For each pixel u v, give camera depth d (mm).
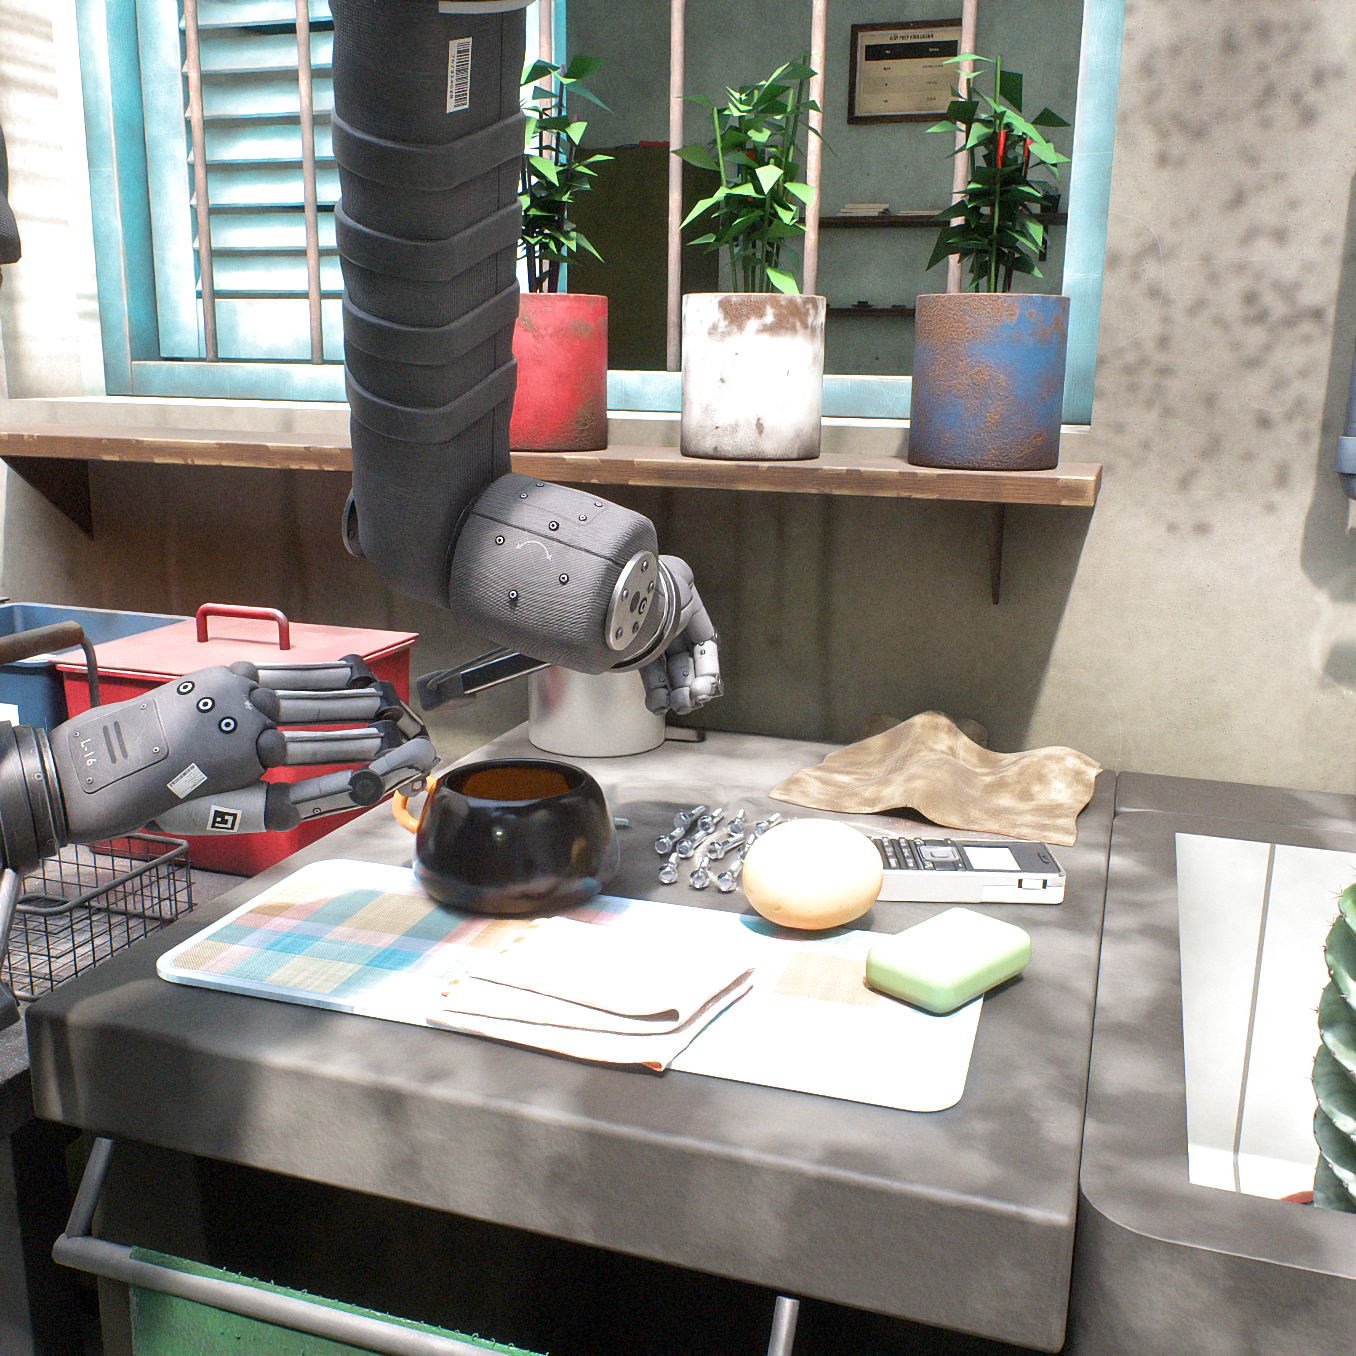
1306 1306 475
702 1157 541
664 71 5095
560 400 1016
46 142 1329
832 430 1065
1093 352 1114
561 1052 599
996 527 985
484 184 526
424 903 758
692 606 725
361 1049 609
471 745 1230
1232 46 924
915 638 1079
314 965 680
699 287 4987
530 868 727
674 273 1221
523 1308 1087
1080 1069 602
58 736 608
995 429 910
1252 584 992
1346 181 919
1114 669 1036
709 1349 1287
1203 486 988
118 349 1414
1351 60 903
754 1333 1267
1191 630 1012
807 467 941
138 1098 632
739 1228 543
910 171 4893
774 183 985
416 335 531
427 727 1240
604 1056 593
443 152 491
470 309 548
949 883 779
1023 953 671
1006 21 4690
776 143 5021
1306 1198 752
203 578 1284
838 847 708
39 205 1327
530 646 594
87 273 1394
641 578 602
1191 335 970
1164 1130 555
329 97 1334
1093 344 1113
